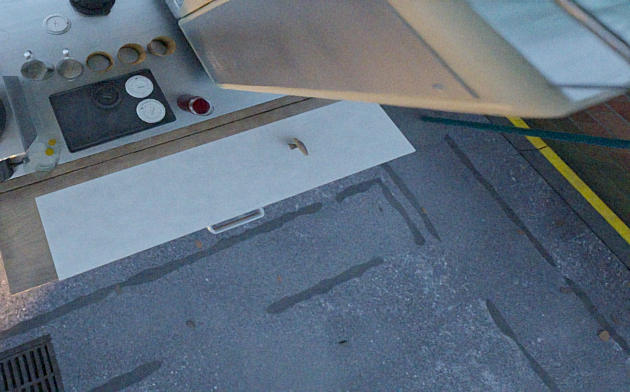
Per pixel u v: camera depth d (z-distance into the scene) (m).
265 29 0.369
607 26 0.145
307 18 0.300
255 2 0.367
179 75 0.655
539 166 1.428
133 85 0.626
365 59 0.257
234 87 0.515
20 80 0.631
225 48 0.484
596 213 1.332
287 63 0.355
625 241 1.286
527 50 0.179
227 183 0.567
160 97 0.628
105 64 0.659
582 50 0.180
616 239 1.298
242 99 0.638
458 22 0.193
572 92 0.168
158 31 0.700
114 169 0.569
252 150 0.595
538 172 1.428
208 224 0.537
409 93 0.233
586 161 1.380
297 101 0.647
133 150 0.585
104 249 0.515
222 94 0.641
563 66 0.175
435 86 0.213
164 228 0.532
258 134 0.609
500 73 0.182
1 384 1.045
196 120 0.615
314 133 0.615
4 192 0.547
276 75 0.385
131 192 0.554
